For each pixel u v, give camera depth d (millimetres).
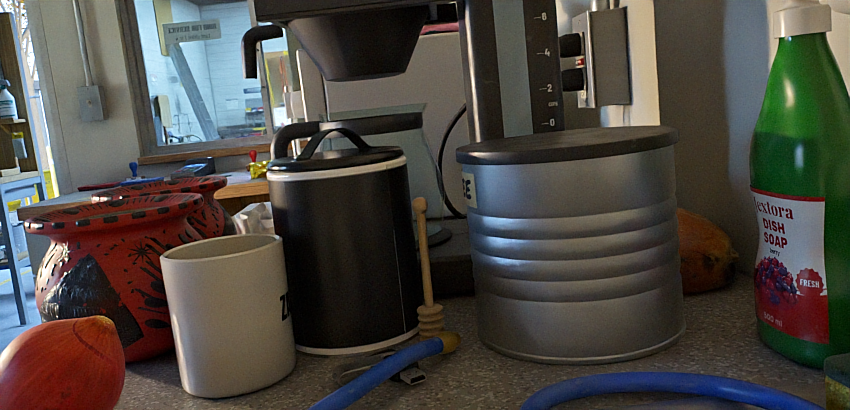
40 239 1908
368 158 499
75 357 395
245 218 873
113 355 413
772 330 435
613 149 427
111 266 508
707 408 370
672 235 467
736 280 593
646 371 400
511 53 591
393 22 633
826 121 386
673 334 469
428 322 515
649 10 761
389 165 510
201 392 459
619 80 845
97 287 503
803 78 396
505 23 588
